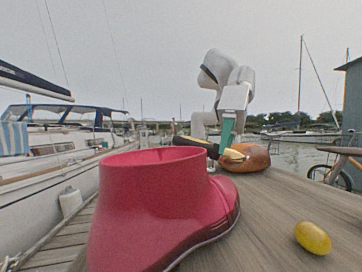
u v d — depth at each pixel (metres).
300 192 0.323
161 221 0.105
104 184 0.098
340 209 0.253
